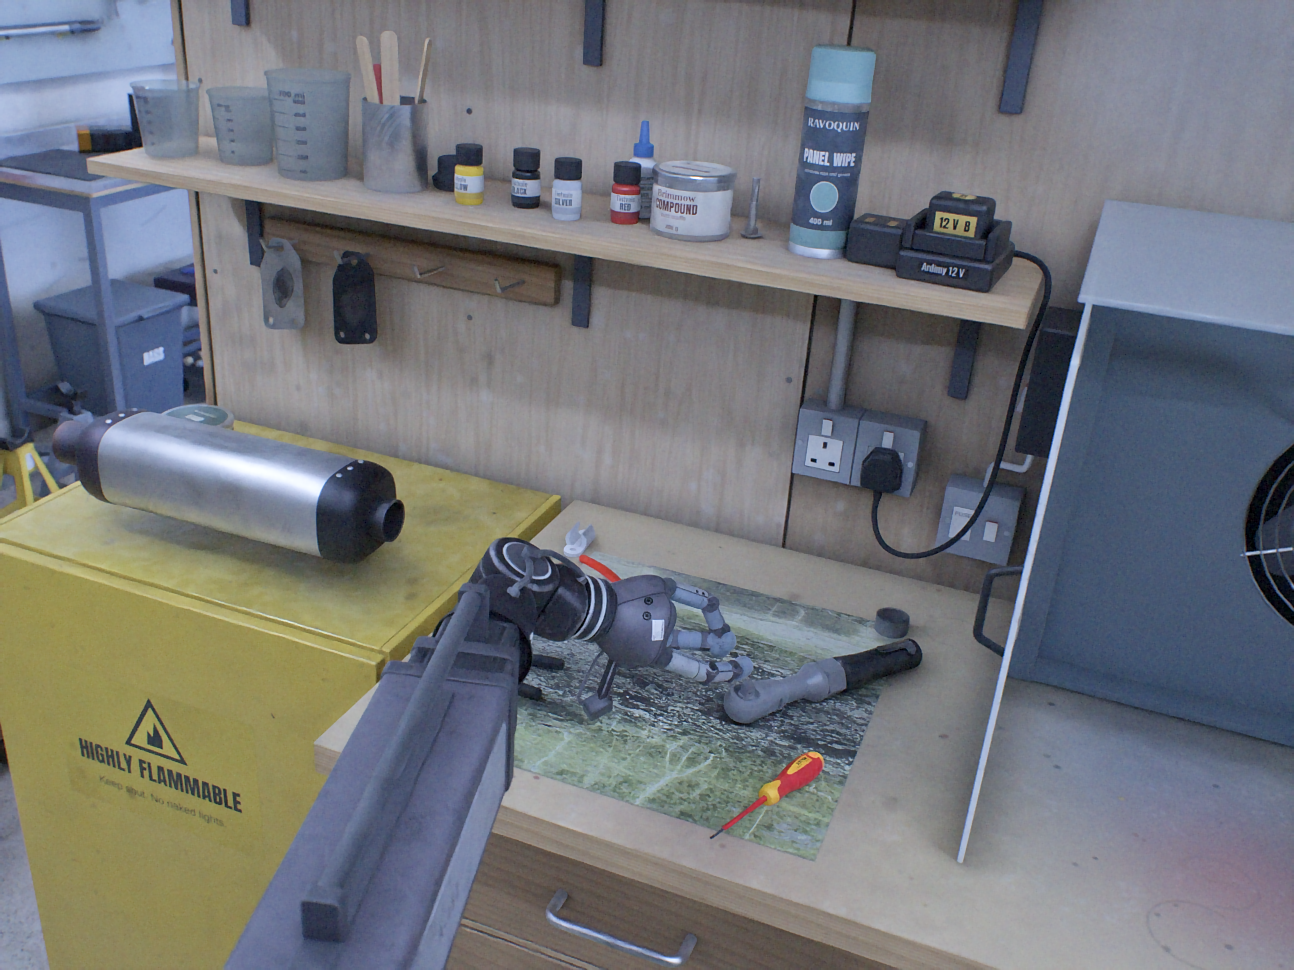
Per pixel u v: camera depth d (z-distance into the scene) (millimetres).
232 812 1488
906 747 1221
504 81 1505
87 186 3335
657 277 1528
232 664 1388
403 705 846
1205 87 1227
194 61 1662
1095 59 1255
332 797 756
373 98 1415
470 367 1683
